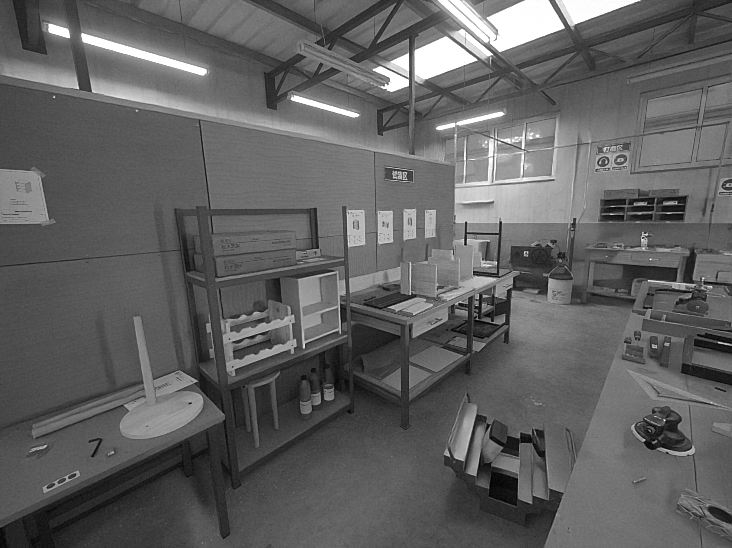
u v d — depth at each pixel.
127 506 1.602
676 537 0.694
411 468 1.792
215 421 1.305
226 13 3.346
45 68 2.984
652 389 1.251
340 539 1.411
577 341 3.439
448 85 5.445
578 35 3.876
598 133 4.848
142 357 1.333
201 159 1.709
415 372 2.448
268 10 3.161
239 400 2.030
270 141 1.985
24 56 2.883
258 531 1.457
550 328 3.833
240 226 1.907
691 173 4.237
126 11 3.154
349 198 2.525
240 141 1.850
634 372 1.383
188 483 1.731
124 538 1.441
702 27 3.850
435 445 1.964
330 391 2.207
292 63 4.150
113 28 3.300
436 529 1.444
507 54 4.390
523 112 5.514
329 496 1.628
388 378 2.370
